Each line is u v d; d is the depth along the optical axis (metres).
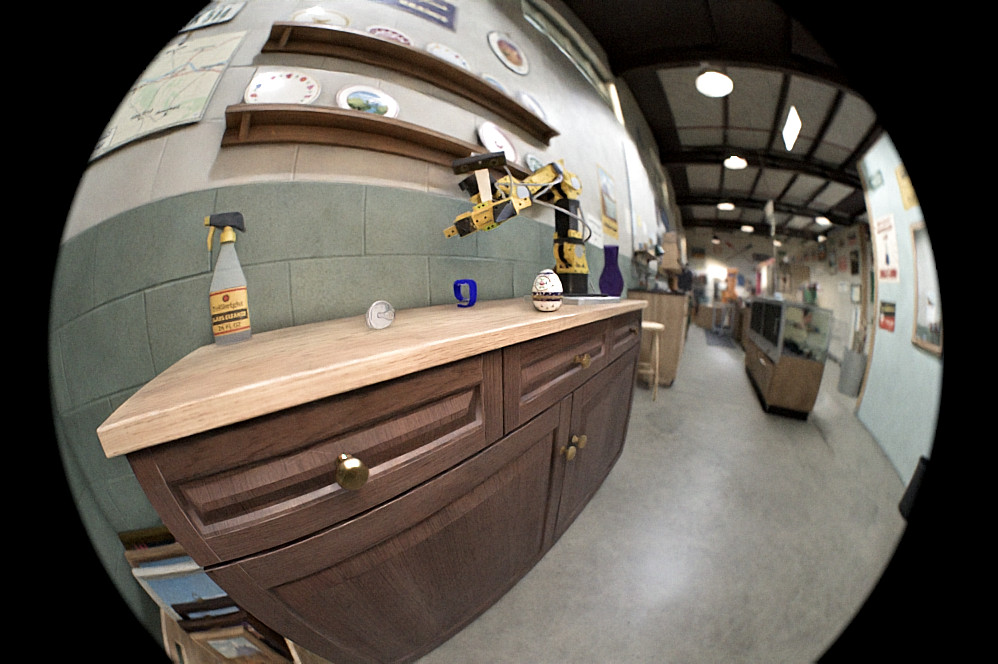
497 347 0.330
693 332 4.887
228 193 0.296
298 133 0.360
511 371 0.383
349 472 0.188
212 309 0.277
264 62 0.177
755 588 0.296
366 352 0.225
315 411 0.190
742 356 2.915
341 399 0.208
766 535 0.475
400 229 0.661
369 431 0.239
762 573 0.332
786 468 0.750
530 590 0.605
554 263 1.260
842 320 1.787
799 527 0.385
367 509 0.241
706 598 0.380
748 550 0.466
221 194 0.283
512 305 0.694
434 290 0.783
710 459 1.081
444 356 0.271
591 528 0.844
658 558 0.624
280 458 0.170
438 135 0.583
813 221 3.826
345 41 0.286
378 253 0.629
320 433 0.194
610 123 1.799
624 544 0.732
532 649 0.388
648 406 1.826
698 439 1.291
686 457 1.157
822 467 0.568
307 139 0.384
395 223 0.645
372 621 0.231
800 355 1.148
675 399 1.883
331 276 0.547
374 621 0.233
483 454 0.365
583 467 0.731
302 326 0.478
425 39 0.475
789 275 3.674
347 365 0.196
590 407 0.674
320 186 0.467
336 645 0.172
